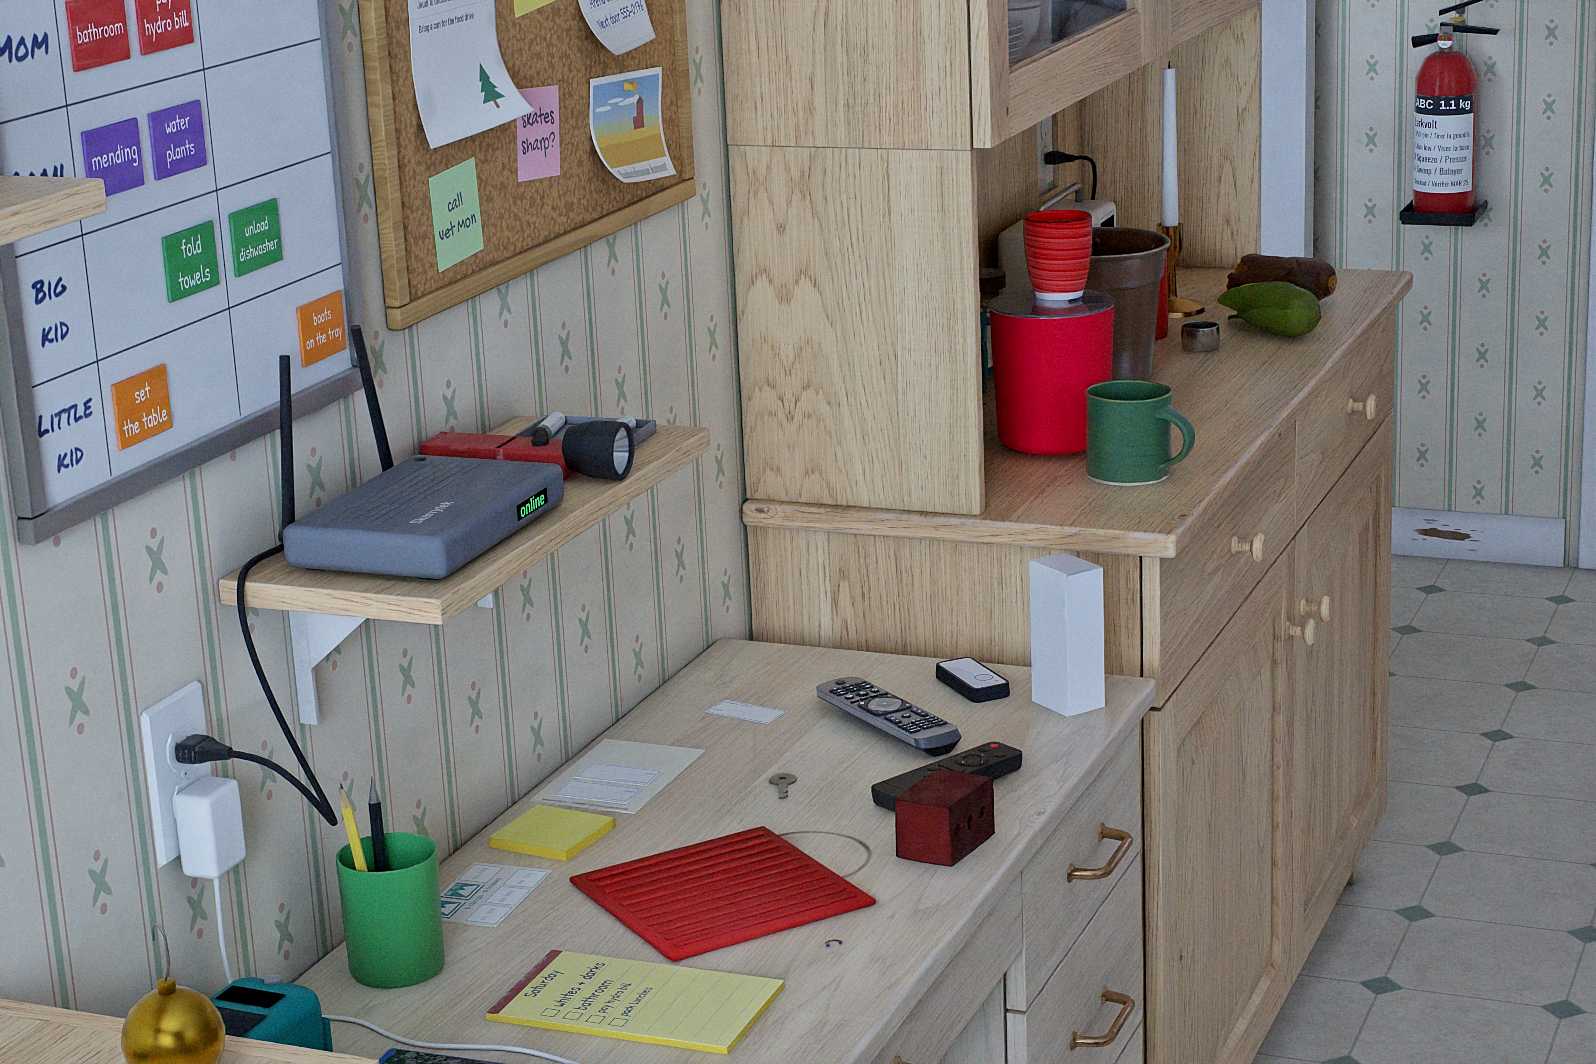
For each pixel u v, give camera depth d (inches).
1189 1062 119.29
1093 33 117.78
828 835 93.86
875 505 112.47
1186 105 149.58
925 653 113.54
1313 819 139.38
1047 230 117.06
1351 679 145.69
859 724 103.34
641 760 100.83
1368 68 203.26
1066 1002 100.56
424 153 88.51
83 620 74.65
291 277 82.05
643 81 102.38
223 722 81.08
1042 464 117.39
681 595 109.65
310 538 79.73
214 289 78.51
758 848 92.36
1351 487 141.86
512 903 89.79
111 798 76.38
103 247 73.73
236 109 78.85
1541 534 208.05
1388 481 150.85
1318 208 207.57
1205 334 133.99
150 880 78.33
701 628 111.63
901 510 112.10
